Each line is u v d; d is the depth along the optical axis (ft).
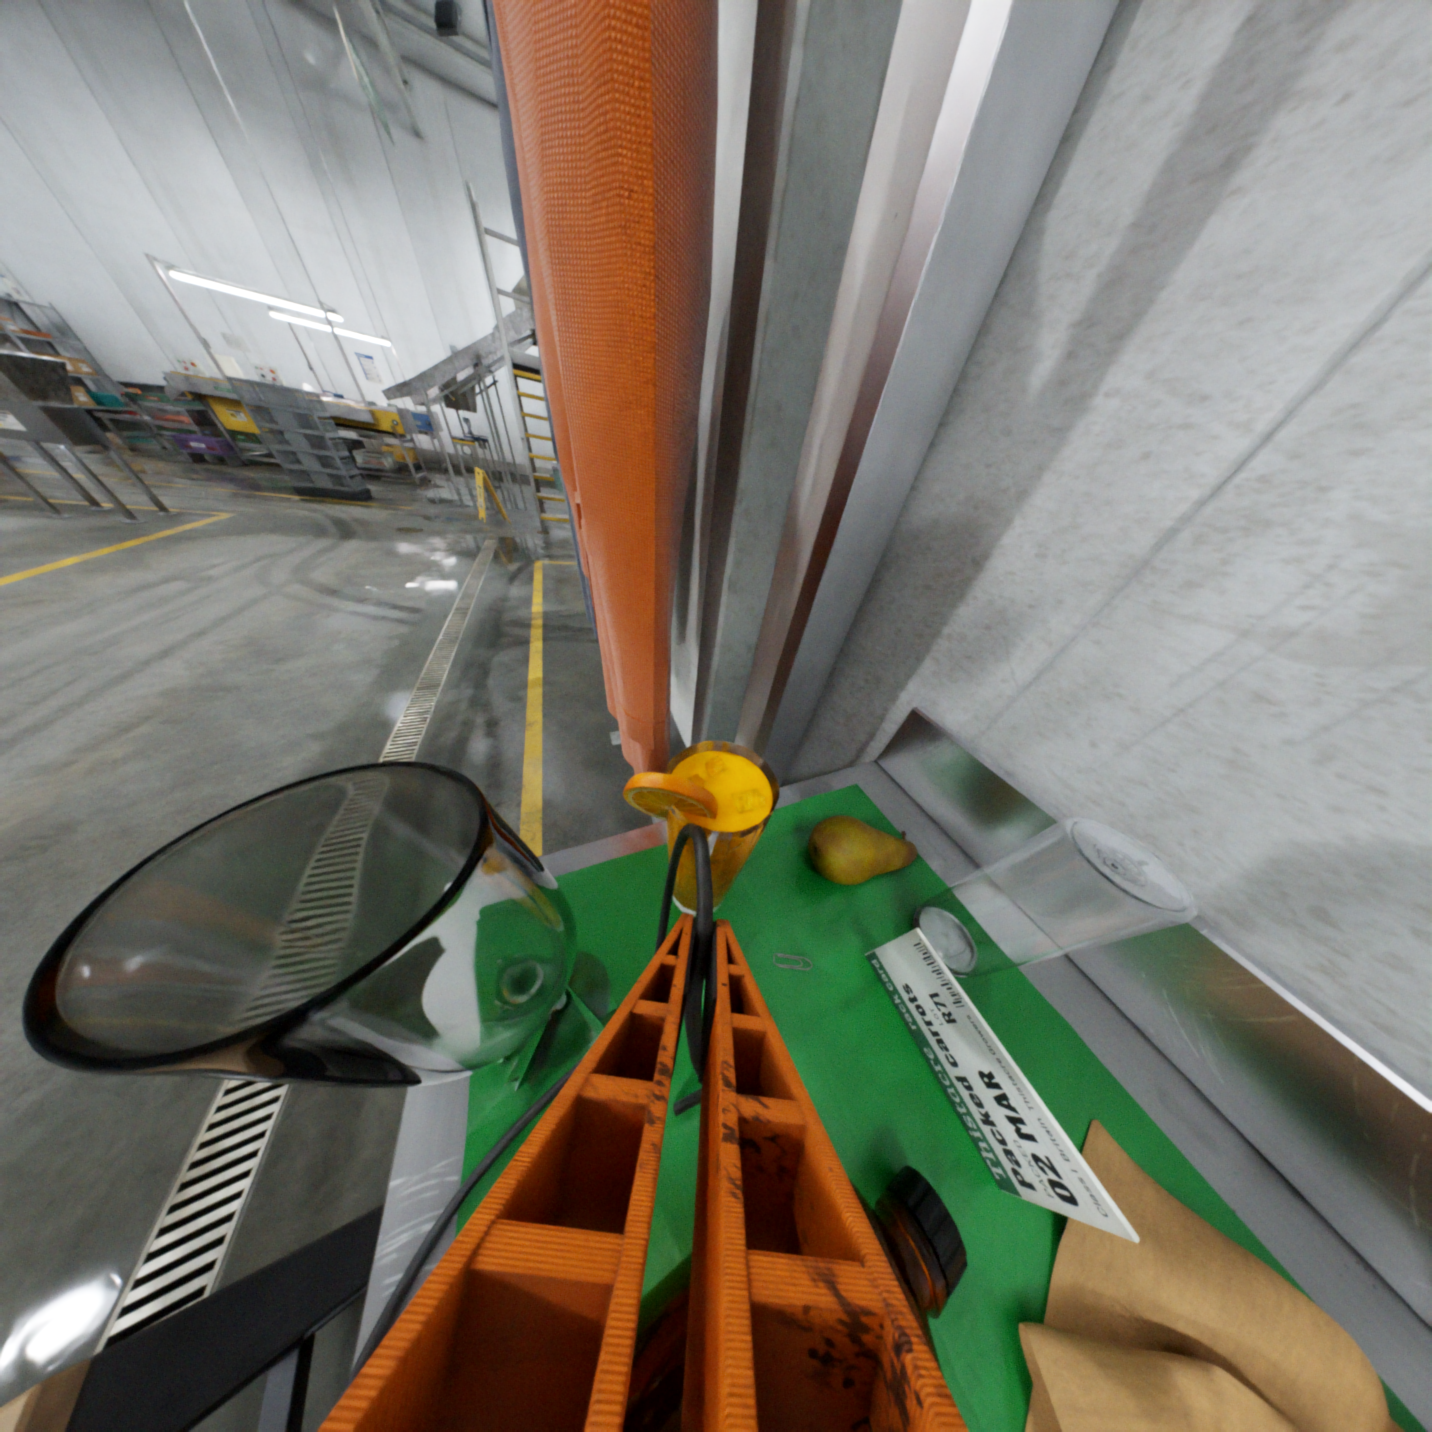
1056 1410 0.396
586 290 0.423
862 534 1.102
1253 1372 0.431
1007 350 0.821
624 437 0.500
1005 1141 0.530
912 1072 0.654
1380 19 0.419
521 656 6.660
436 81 17.099
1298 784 0.564
